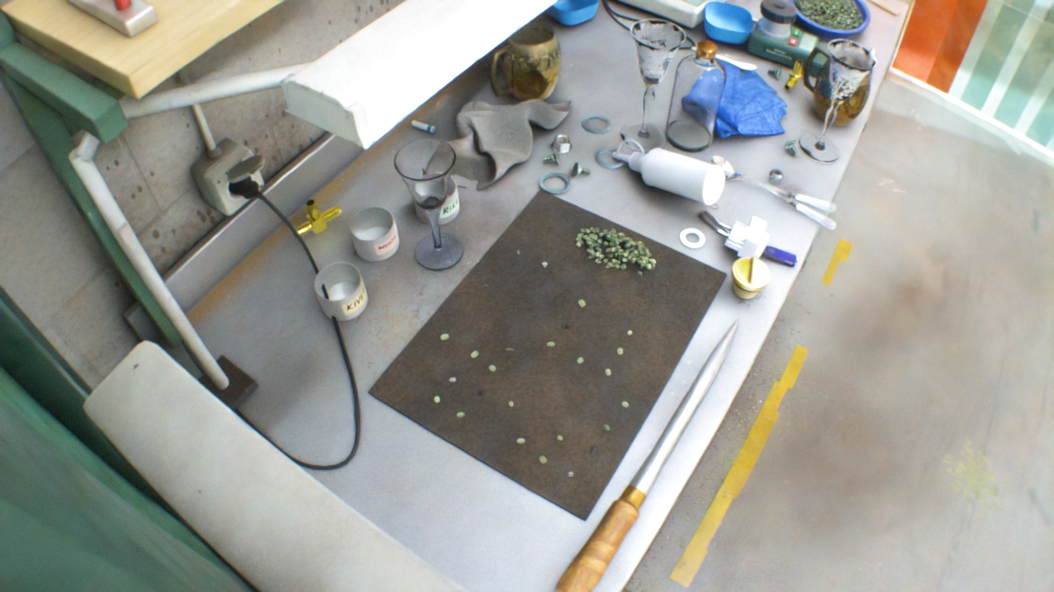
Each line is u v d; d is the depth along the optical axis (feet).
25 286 2.108
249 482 0.723
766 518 5.118
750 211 3.231
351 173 3.385
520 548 2.278
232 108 2.678
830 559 4.877
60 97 1.327
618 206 3.241
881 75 4.026
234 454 0.743
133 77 1.241
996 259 6.765
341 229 3.158
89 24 1.394
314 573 0.664
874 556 4.860
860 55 3.070
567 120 3.627
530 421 2.563
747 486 5.290
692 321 2.833
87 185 1.651
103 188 1.697
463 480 2.430
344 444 2.509
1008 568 4.663
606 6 4.032
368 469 2.450
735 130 3.504
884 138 7.967
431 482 2.424
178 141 2.505
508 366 2.706
